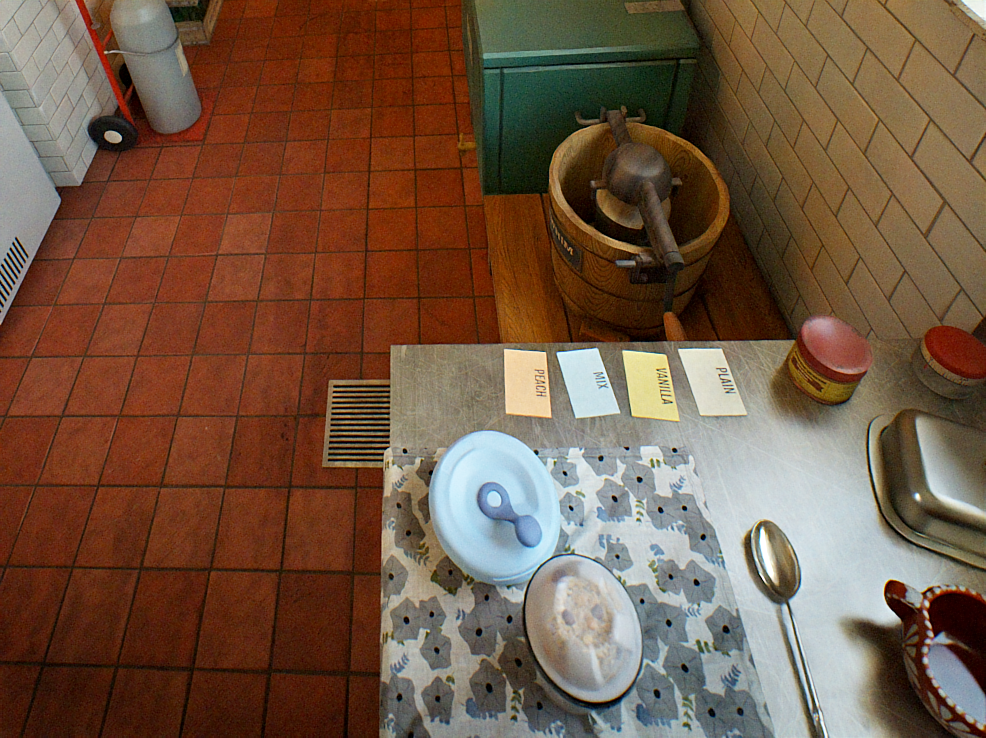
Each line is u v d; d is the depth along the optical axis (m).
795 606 0.675
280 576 1.463
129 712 1.316
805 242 1.258
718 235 1.192
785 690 0.629
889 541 0.707
